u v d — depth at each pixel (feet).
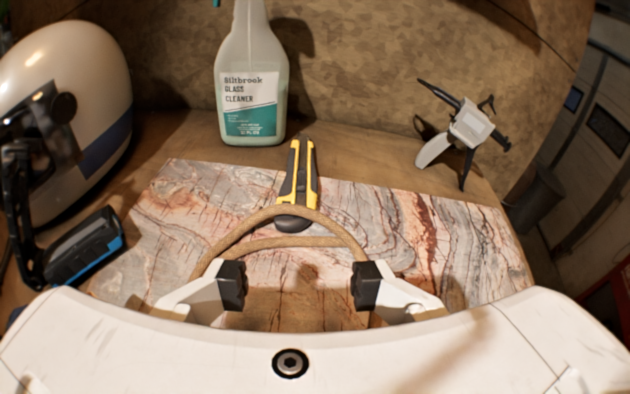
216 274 0.267
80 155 0.570
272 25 0.979
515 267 0.733
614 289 1.214
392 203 0.923
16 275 0.332
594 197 2.834
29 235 0.338
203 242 0.692
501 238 0.849
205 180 0.890
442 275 0.699
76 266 0.438
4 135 1.890
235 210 0.803
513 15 0.640
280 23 0.970
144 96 1.288
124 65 0.710
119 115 0.745
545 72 0.796
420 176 1.090
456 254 0.767
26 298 0.310
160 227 0.701
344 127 1.337
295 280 0.648
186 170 0.920
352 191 0.944
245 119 0.955
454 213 0.928
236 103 0.893
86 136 0.570
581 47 0.494
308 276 0.662
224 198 0.836
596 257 2.542
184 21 0.925
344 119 1.375
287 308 0.585
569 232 3.758
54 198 0.505
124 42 0.952
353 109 1.318
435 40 0.922
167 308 0.190
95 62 0.498
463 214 0.931
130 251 0.611
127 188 0.803
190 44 1.041
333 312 0.591
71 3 0.537
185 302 0.213
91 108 0.551
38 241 0.491
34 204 0.414
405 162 1.159
